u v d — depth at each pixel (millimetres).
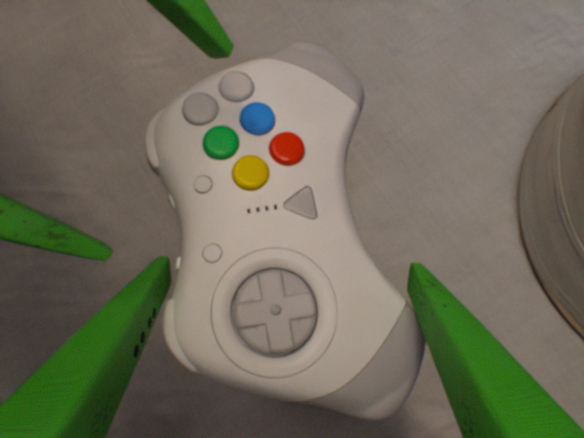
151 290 156
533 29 438
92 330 130
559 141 314
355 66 446
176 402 383
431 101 430
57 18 495
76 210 436
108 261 420
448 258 392
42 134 460
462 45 441
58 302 415
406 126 426
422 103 430
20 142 460
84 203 437
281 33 464
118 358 127
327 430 367
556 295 360
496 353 124
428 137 421
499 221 396
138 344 143
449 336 134
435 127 423
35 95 473
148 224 425
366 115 432
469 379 118
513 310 376
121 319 136
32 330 410
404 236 400
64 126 460
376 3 462
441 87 432
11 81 480
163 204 429
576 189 290
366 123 430
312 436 367
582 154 281
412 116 428
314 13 466
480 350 125
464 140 417
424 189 409
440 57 440
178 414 381
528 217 365
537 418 103
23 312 415
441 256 393
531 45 434
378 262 397
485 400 109
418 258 394
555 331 369
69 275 420
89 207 435
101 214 432
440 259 392
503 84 427
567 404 356
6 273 426
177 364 391
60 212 437
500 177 405
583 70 423
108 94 465
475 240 393
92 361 117
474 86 429
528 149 390
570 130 301
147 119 453
